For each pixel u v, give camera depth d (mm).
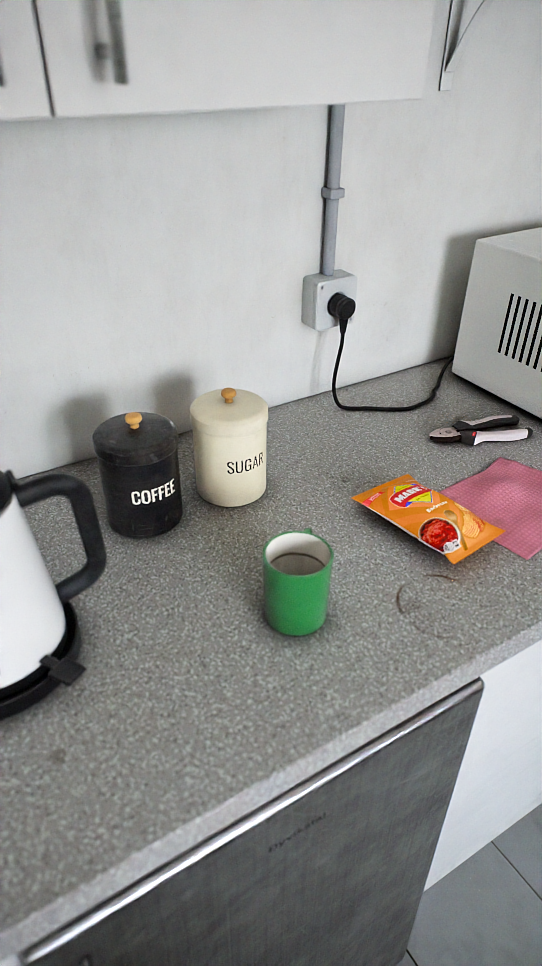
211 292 1025
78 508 675
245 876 687
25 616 640
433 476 1024
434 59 1031
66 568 841
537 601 802
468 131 1134
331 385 1263
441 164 1139
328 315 1115
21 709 663
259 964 839
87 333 952
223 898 685
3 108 511
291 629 742
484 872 1408
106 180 862
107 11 482
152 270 956
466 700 772
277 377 1181
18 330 898
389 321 1260
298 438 1114
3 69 499
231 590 811
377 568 848
